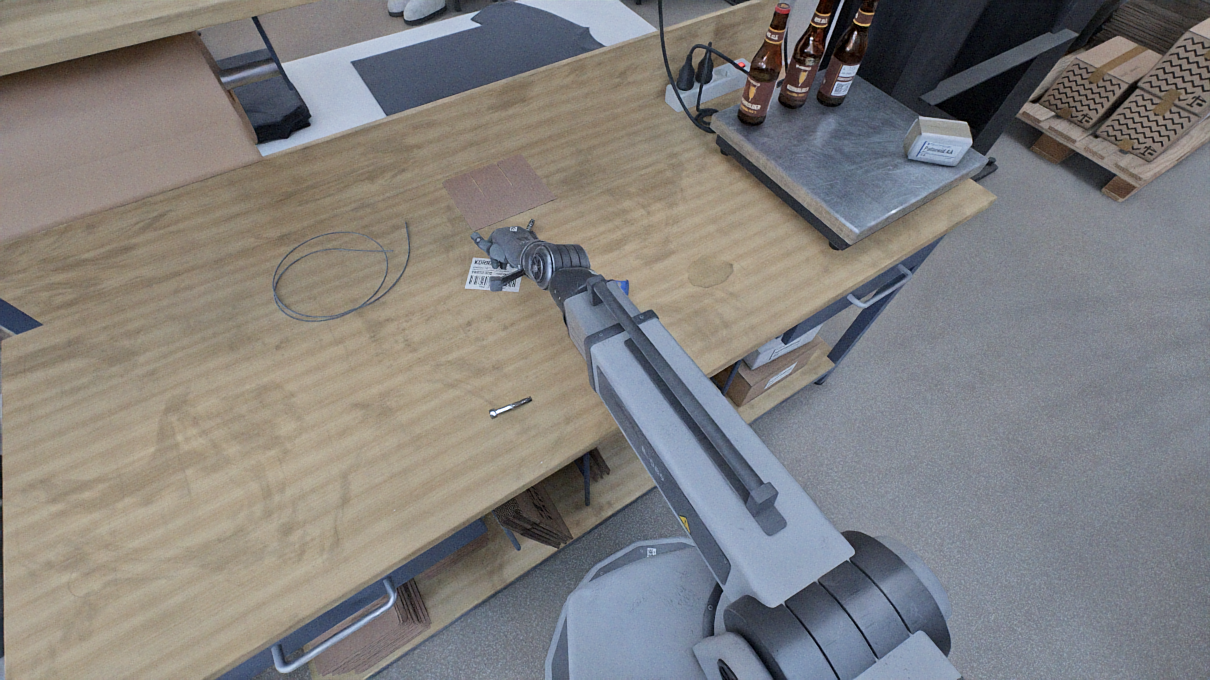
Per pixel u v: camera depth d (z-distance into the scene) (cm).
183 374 83.5
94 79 56.4
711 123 113.1
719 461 47.8
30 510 71.4
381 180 103.9
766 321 92.2
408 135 100.2
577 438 79.1
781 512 44.5
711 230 104.3
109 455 75.9
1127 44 251.1
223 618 64.8
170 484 73.8
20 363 83.9
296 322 89.6
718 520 44.3
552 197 108.2
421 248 99.7
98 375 83.0
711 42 117.9
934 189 99.8
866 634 37.2
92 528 70.3
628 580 55.6
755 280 97.3
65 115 55.7
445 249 99.7
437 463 76.4
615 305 59.0
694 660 51.7
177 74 59.0
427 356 86.5
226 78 65.1
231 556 68.8
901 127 110.4
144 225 85.8
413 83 146.6
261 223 96.6
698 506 45.6
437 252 99.3
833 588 39.6
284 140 132.0
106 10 49.5
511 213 105.3
